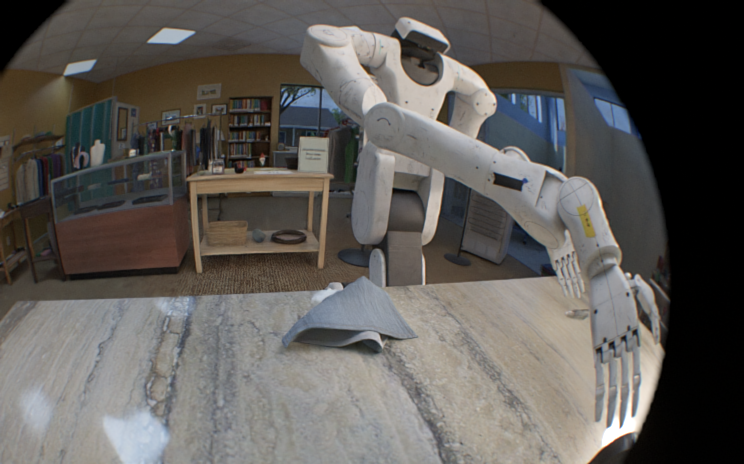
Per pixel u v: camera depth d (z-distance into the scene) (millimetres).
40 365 223
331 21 2435
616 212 1930
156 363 276
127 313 354
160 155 1648
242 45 3382
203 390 252
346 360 304
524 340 324
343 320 321
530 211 268
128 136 3755
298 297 421
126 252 1908
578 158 1614
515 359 289
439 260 2629
